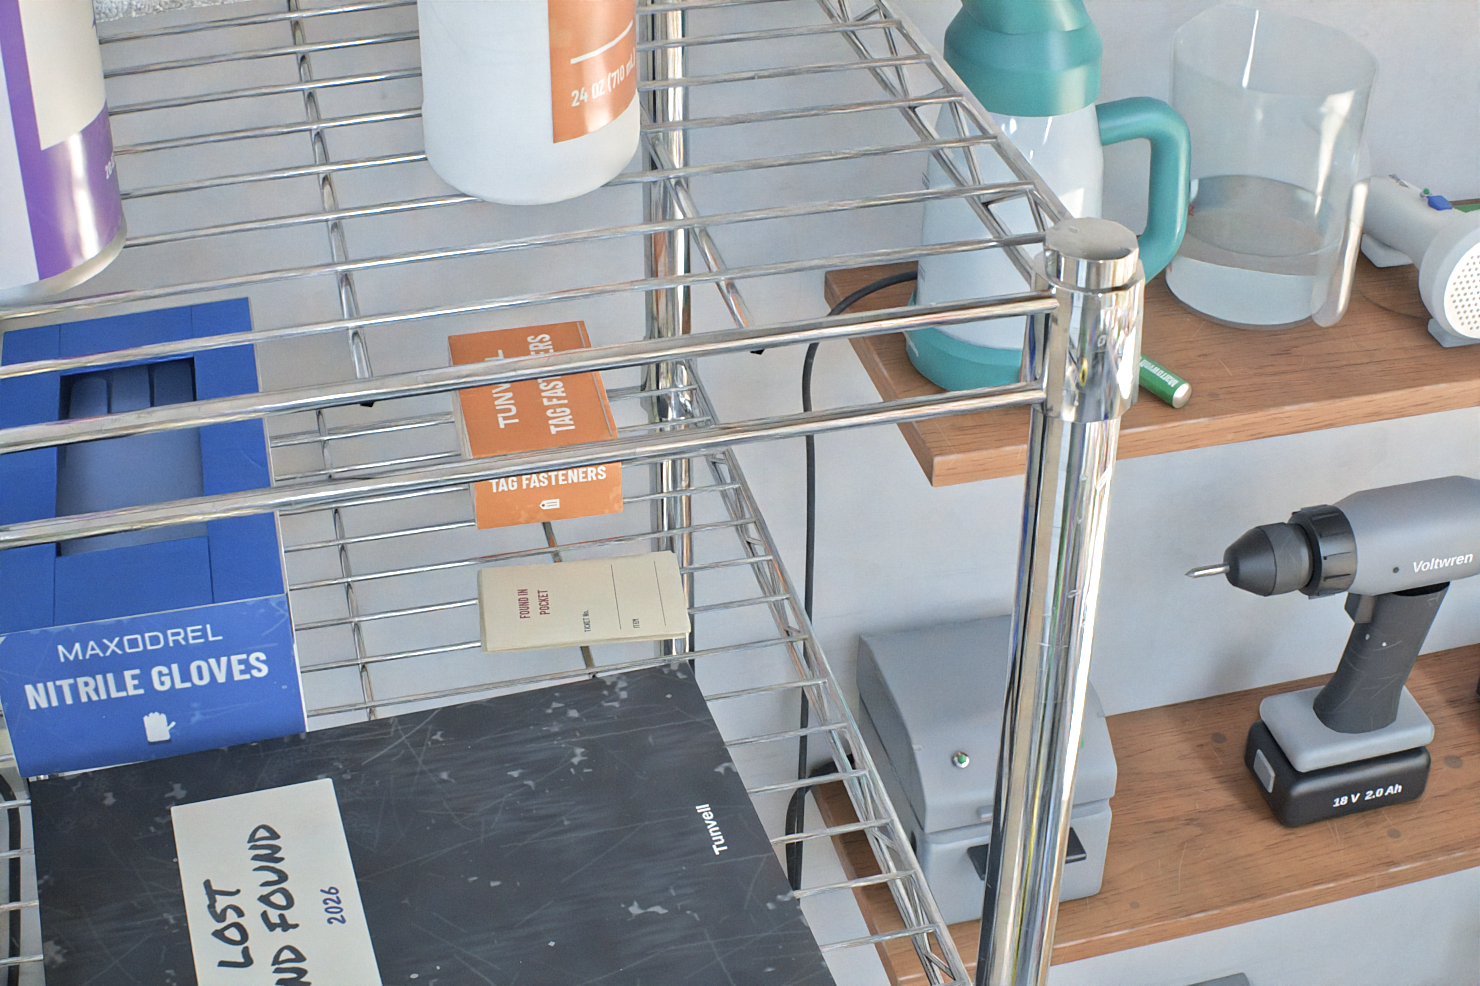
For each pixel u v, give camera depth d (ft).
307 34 3.617
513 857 2.680
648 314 3.722
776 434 1.806
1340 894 4.532
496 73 1.853
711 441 1.795
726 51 3.830
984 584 4.664
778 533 4.451
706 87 3.860
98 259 1.838
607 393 3.821
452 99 1.895
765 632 4.587
